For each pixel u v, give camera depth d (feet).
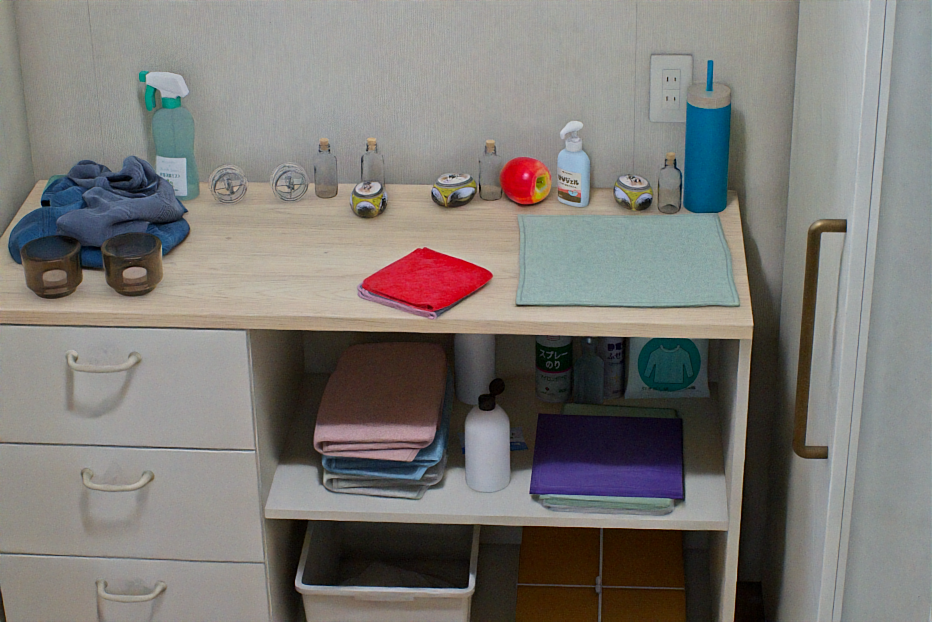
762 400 11.478
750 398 11.477
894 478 8.606
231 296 9.767
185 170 10.729
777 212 10.909
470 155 10.888
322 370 11.525
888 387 8.394
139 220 10.082
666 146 10.774
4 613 10.712
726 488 10.301
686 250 10.123
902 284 8.160
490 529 11.962
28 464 10.115
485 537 11.992
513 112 10.749
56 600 10.518
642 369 11.069
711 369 11.328
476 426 10.178
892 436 8.507
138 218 10.057
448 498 10.306
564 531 11.723
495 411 10.197
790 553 10.184
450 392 10.765
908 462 8.562
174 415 9.905
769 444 11.614
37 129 11.008
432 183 10.985
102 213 9.966
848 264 7.993
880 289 8.179
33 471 10.134
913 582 8.858
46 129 11.004
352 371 10.743
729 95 10.283
